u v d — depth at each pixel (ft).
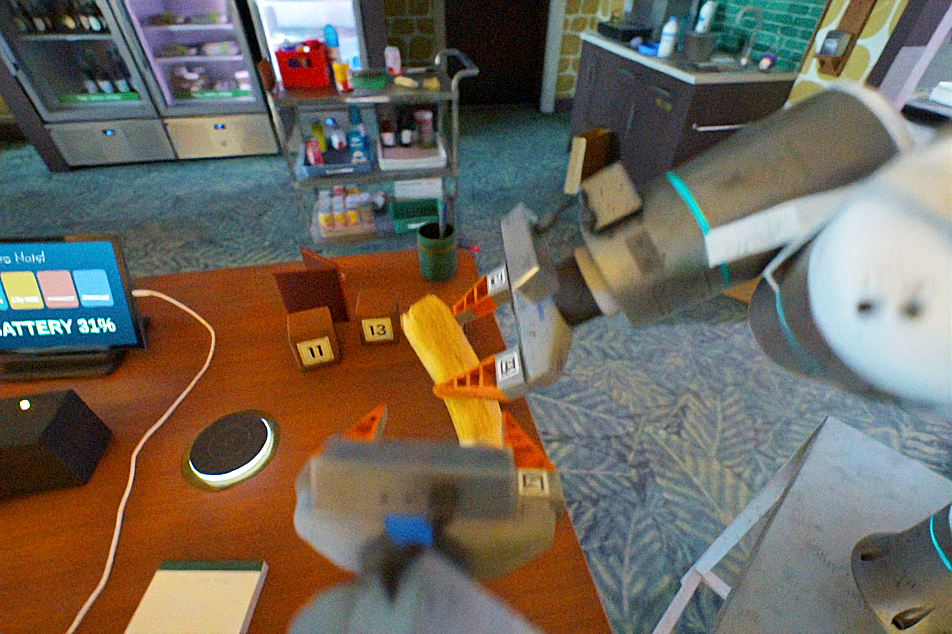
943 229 0.471
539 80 15.454
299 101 5.673
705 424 5.470
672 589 4.052
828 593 1.760
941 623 1.536
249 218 9.373
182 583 1.399
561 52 14.571
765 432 5.392
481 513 0.626
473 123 14.645
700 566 3.720
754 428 5.435
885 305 0.486
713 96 7.535
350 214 7.179
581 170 10.004
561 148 12.941
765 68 7.489
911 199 0.472
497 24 14.605
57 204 9.732
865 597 1.736
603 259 0.998
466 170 11.561
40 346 2.111
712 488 4.820
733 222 0.902
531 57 15.489
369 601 0.478
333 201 7.469
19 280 2.018
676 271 0.958
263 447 1.801
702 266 0.946
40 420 1.574
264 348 2.288
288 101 5.645
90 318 2.092
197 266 7.960
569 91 15.452
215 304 2.560
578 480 4.868
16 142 12.641
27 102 9.986
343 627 0.497
